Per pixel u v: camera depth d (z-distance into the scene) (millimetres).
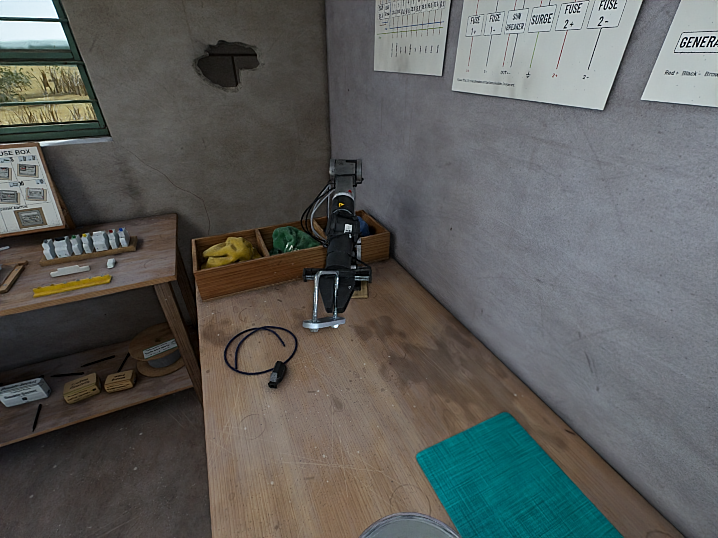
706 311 490
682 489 572
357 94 1358
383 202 1361
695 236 483
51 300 1041
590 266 633
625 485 648
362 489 642
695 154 463
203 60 1392
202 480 1406
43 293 1059
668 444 576
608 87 538
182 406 1701
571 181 632
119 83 1309
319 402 803
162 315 1854
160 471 1436
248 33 1397
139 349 1596
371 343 967
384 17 1061
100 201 1475
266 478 659
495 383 850
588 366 687
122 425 1614
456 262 1008
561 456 695
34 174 1276
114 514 1302
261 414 776
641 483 635
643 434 611
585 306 660
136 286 1126
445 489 641
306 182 1817
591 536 578
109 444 1535
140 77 1326
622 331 606
